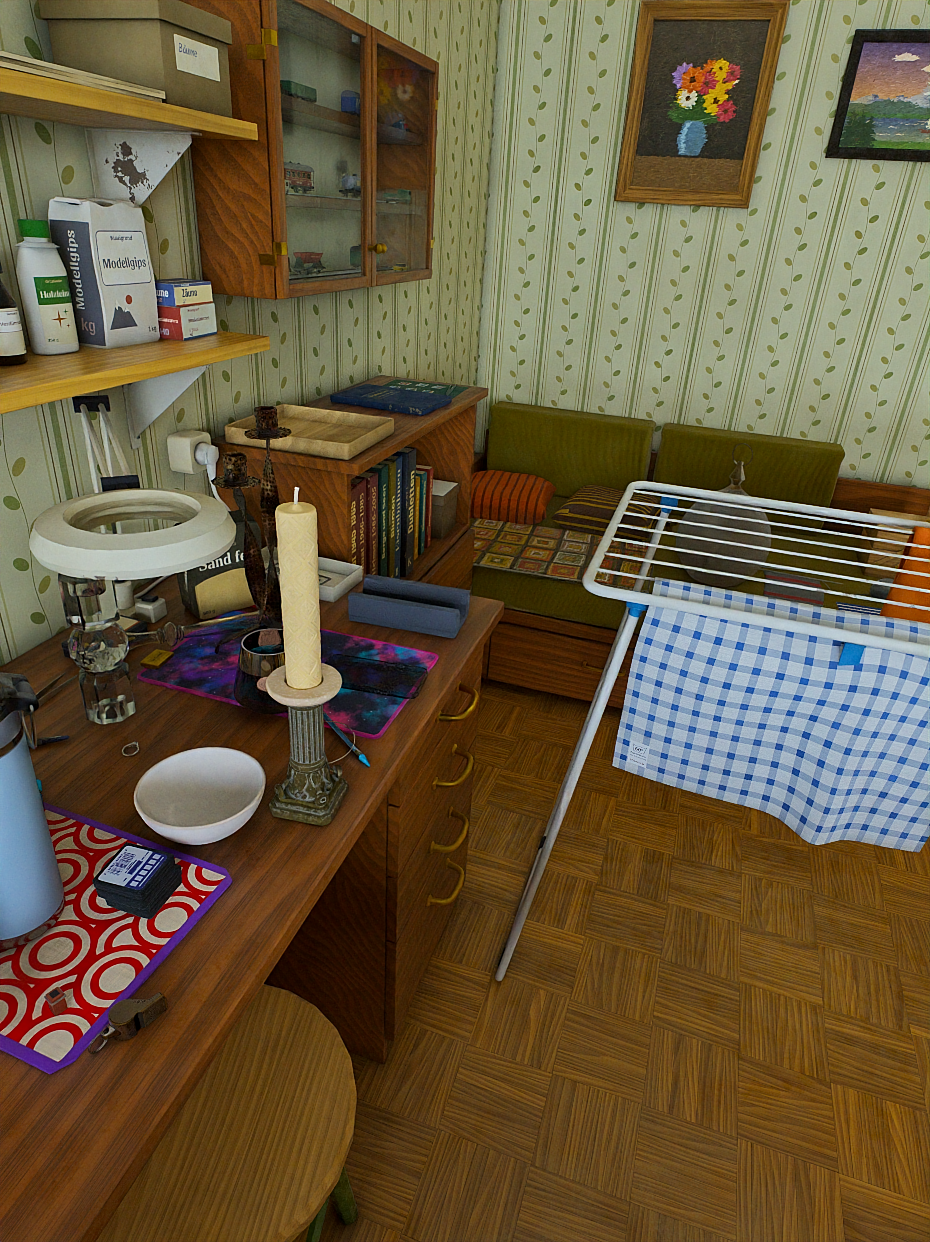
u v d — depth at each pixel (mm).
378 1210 1180
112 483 873
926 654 957
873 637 972
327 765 851
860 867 1886
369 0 1677
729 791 1135
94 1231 514
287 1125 846
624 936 1662
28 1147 544
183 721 996
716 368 2677
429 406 1731
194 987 661
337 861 816
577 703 2457
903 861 1913
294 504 709
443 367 2575
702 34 2290
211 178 1253
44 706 1007
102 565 717
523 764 2167
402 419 1664
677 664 1075
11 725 605
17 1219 505
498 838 1903
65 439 1120
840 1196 1235
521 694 2485
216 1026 631
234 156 1226
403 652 1177
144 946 690
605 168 2523
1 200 952
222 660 1126
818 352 2560
